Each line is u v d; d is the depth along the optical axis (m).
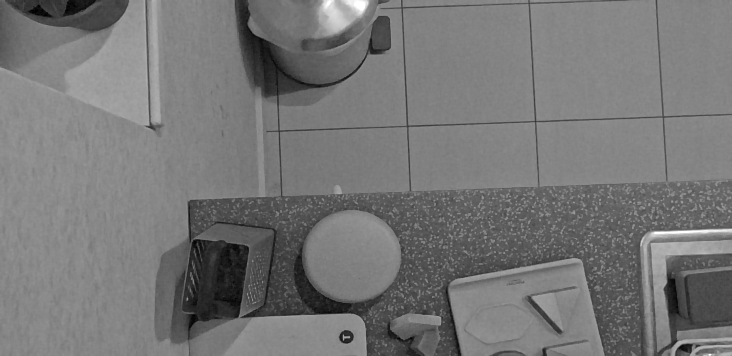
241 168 1.412
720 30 1.821
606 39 1.818
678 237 0.885
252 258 0.731
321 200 0.888
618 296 0.886
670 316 0.883
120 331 0.602
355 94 1.808
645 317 0.881
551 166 1.805
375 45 1.769
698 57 1.818
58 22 0.632
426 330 0.854
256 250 0.751
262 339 0.863
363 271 0.813
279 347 0.863
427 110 1.808
